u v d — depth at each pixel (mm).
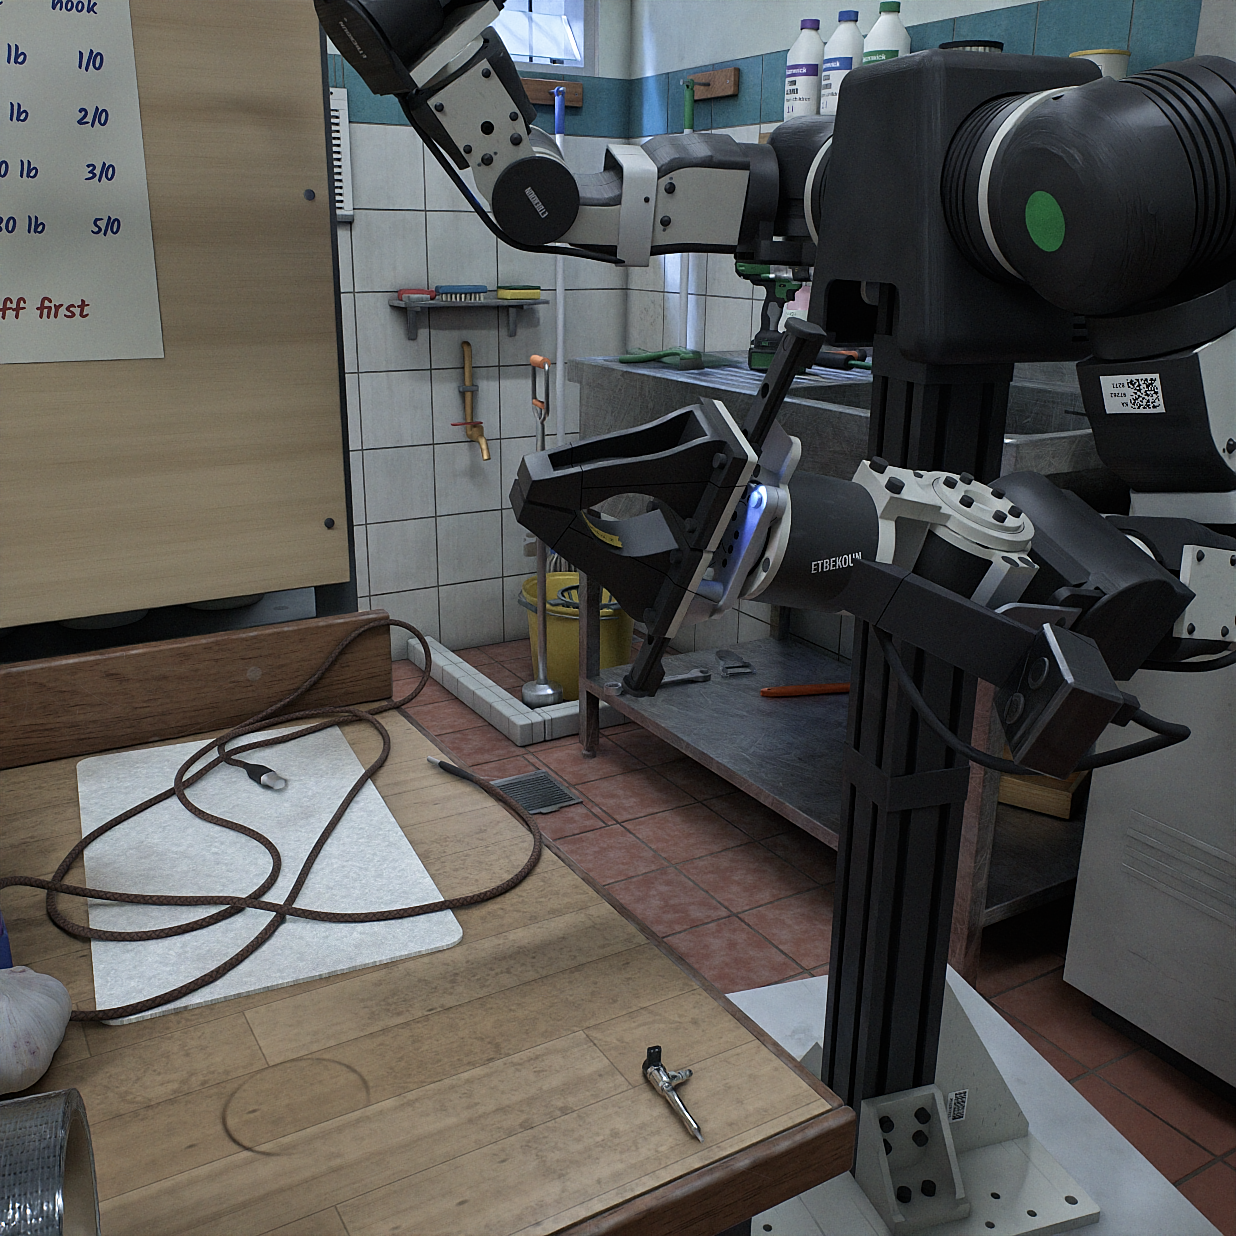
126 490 851
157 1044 535
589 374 2445
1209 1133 1626
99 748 831
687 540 464
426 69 728
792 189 820
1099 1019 1859
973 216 629
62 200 784
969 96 646
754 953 2021
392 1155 472
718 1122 492
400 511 3269
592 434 2482
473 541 3406
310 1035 542
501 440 3368
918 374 718
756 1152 476
